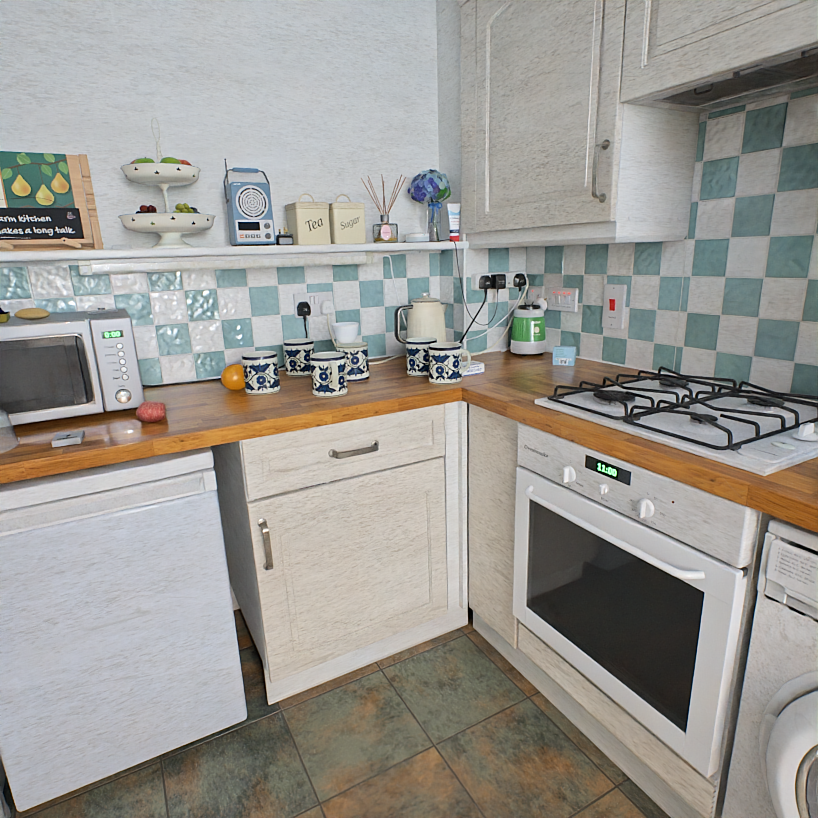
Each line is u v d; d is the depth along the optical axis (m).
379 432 1.551
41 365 1.347
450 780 1.396
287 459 1.430
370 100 1.922
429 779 1.401
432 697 1.660
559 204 1.570
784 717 0.906
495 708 1.612
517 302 2.152
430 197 2.115
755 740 1.002
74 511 1.233
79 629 1.280
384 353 2.163
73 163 1.539
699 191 1.526
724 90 1.283
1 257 1.371
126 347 1.418
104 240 1.636
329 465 1.498
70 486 1.198
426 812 1.318
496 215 1.820
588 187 1.474
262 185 1.680
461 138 1.919
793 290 1.356
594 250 1.876
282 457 1.422
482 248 2.074
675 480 1.036
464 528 1.749
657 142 1.442
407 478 1.627
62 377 1.374
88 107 1.547
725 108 1.436
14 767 1.279
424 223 2.128
